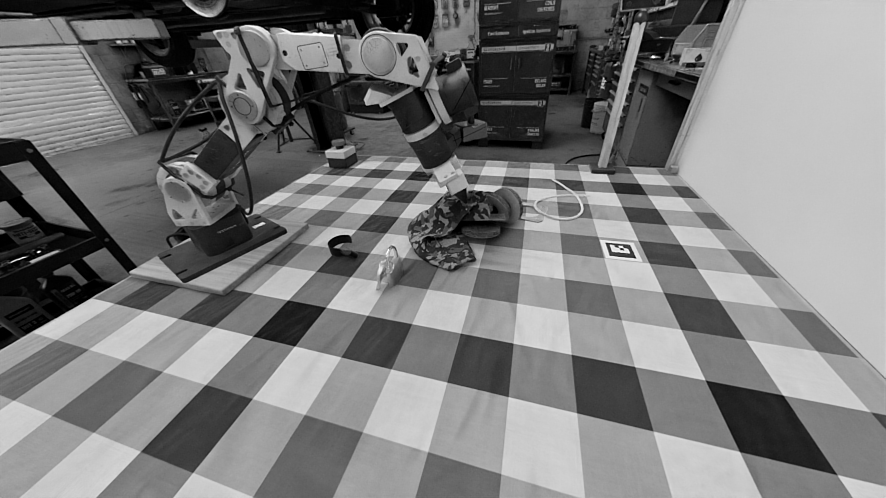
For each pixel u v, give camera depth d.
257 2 1.627
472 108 0.406
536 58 2.978
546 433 0.278
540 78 3.064
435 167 0.447
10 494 0.257
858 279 0.339
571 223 0.590
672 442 0.267
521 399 0.305
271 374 0.342
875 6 0.353
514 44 2.967
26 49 3.968
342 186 0.806
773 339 0.350
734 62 0.597
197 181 0.445
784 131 0.461
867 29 0.359
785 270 0.432
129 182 3.165
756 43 0.542
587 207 0.643
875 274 0.324
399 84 6.903
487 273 0.474
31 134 4.083
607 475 0.249
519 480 0.249
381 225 0.619
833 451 0.256
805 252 0.405
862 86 0.357
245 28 0.335
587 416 0.288
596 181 0.756
